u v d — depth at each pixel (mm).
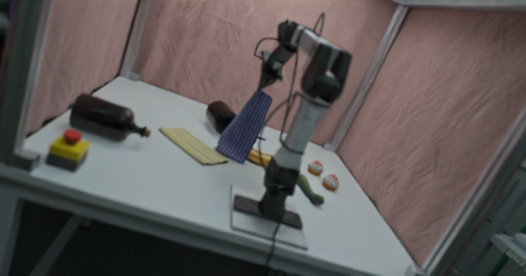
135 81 1656
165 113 1427
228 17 1641
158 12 1602
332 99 878
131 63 1625
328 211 1176
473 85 1099
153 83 1719
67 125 1025
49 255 1362
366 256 1001
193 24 1637
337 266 915
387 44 1700
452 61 1241
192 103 1694
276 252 885
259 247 875
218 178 1086
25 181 767
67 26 923
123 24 1445
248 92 1758
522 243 1273
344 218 1175
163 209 835
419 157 1226
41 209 1887
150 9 1600
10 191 782
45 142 899
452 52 1254
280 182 937
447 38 1303
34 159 757
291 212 1016
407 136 1350
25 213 1815
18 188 783
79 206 808
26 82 696
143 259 1853
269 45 1691
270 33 1674
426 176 1175
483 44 1112
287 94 1778
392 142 1419
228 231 854
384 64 1708
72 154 813
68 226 1542
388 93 1580
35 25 662
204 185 1013
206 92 1749
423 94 1333
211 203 939
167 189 920
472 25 1197
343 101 1823
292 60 1732
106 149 987
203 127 1448
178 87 1725
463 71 1167
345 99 1820
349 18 1683
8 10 1757
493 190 880
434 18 1434
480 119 1027
